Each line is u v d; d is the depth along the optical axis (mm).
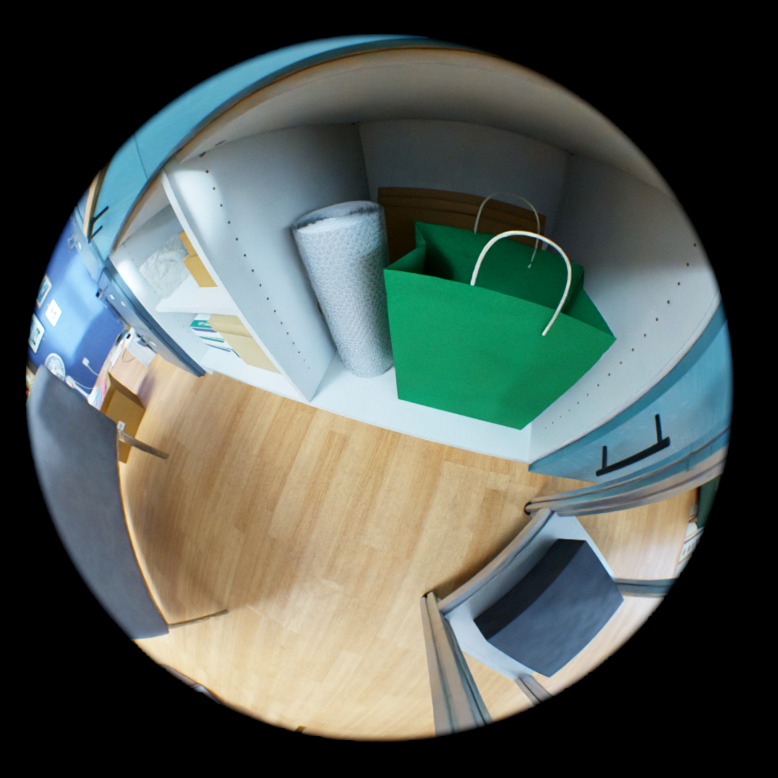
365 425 645
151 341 646
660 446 107
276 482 585
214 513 539
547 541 311
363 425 645
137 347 825
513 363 316
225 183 169
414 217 550
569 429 313
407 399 559
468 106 106
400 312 314
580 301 242
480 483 532
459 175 408
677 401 89
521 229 453
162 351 714
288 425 667
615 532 340
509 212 440
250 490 576
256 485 583
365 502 544
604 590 136
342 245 292
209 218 181
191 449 654
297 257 387
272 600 404
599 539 355
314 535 509
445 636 185
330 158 323
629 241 125
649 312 120
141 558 390
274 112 81
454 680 75
